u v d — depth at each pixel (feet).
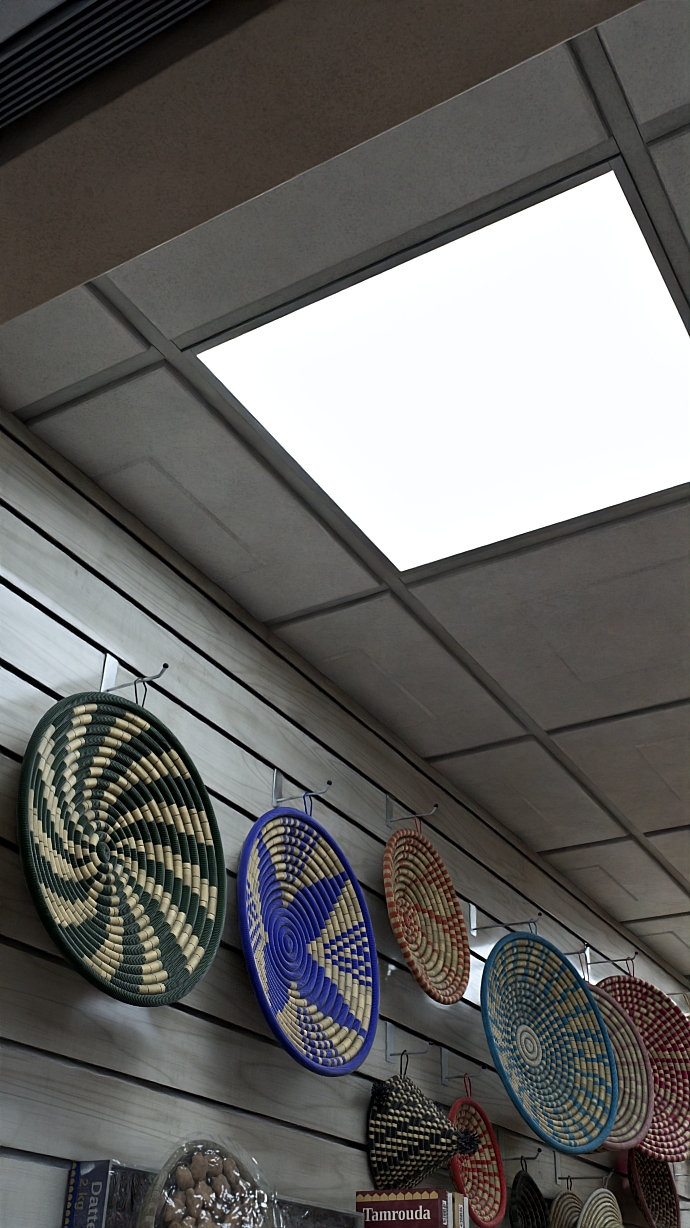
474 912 8.000
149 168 2.768
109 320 4.647
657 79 3.728
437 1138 6.042
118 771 4.913
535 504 5.625
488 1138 6.941
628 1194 9.163
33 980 4.377
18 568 4.907
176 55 2.562
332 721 6.965
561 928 9.422
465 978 6.901
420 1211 5.453
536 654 6.783
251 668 6.321
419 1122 6.084
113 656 5.366
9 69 2.447
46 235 2.942
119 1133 4.556
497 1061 6.743
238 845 5.775
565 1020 7.651
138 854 4.919
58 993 4.470
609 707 7.276
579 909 9.922
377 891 6.898
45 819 4.341
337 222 4.230
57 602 5.067
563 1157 8.248
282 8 2.432
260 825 5.554
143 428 5.204
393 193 4.120
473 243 4.324
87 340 4.753
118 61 2.713
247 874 5.329
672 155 3.955
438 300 4.560
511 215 4.210
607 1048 7.669
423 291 4.523
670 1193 9.343
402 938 6.344
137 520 5.754
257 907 5.461
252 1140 5.262
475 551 5.955
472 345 4.757
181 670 5.745
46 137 2.717
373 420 5.150
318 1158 5.668
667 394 4.969
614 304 4.556
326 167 4.051
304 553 5.974
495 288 4.502
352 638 6.676
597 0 2.402
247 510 5.688
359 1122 6.070
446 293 4.529
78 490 5.465
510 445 5.268
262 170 2.765
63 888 4.331
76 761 4.682
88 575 5.304
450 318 4.637
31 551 5.007
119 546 5.568
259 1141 5.304
